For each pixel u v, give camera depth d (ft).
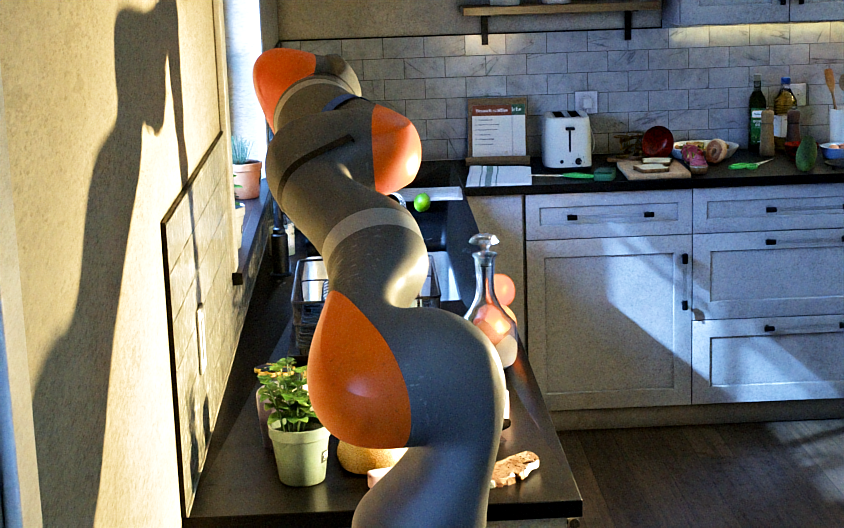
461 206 16.258
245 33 14.882
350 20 18.956
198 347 8.818
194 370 8.612
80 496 5.343
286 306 12.297
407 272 6.540
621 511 15.861
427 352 6.052
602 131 19.366
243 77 14.971
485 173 18.150
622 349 17.943
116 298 6.256
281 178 6.970
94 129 5.909
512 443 8.957
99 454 5.737
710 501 16.050
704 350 17.966
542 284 17.709
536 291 17.724
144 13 7.390
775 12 18.017
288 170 6.946
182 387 8.054
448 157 19.349
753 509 15.800
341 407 6.029
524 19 19.049
